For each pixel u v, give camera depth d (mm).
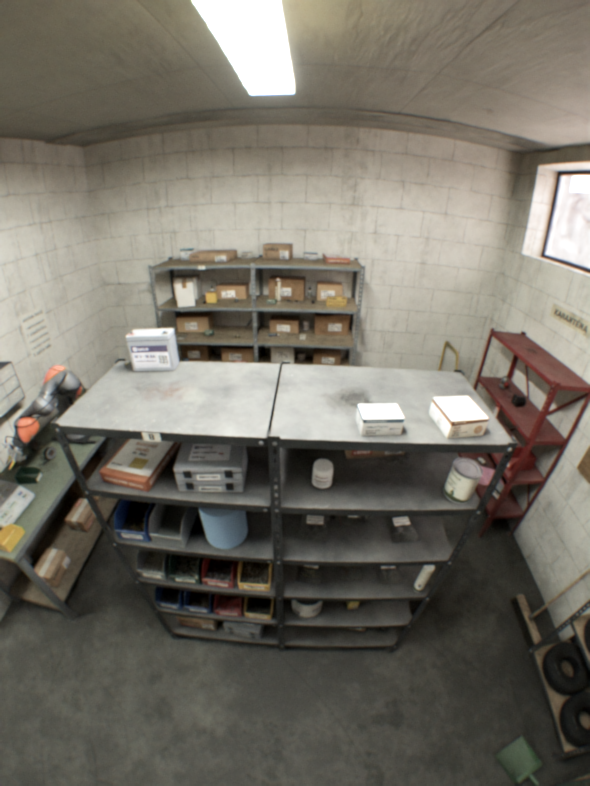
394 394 1178
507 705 1530
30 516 1730
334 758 1384
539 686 1588
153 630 1999
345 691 1722
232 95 1684
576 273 1983
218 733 1484
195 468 1096
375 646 1864
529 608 2088
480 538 2693
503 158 2448
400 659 1881
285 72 915
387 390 1201
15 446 1722
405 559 1297
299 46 1039
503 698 1573
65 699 1496
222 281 3261
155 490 1154
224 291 3099
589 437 1897
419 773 1273
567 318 2122
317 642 1886
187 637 1985
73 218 2617
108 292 3333
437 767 1288
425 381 1270
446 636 1990
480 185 2614
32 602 1910
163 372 1292
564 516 2071
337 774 1306
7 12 443
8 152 1689
